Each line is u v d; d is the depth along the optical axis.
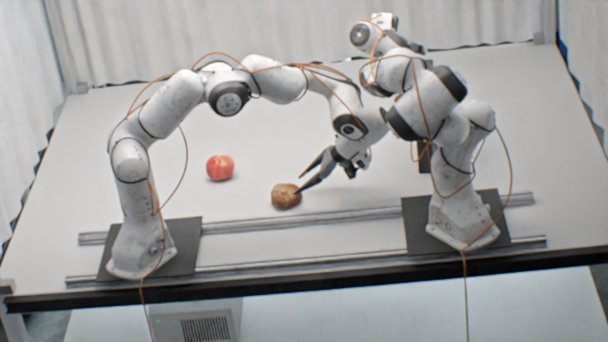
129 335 3.864
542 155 3.421
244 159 3.699
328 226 3.281
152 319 3.693
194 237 3.281
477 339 3.548
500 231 3.056
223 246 3.279
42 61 4.150
